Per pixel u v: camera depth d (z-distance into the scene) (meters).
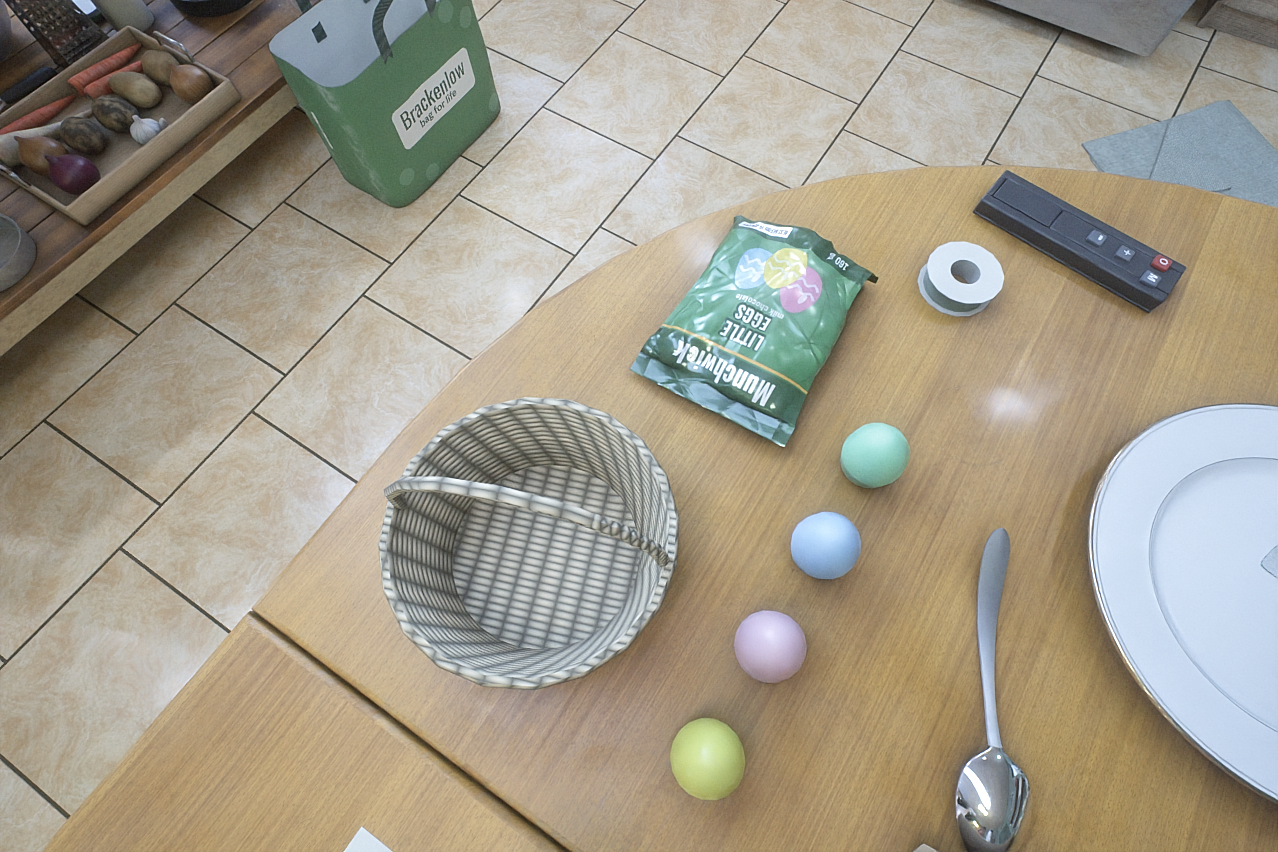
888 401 0.494
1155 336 0.514
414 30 1.248
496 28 1.718
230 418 1.294
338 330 1.370
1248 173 1.499
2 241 1.211
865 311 0.524
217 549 1.194
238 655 0.426
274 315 1.384
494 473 0.454
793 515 0.461
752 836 0.386
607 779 0.398
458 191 1.510
